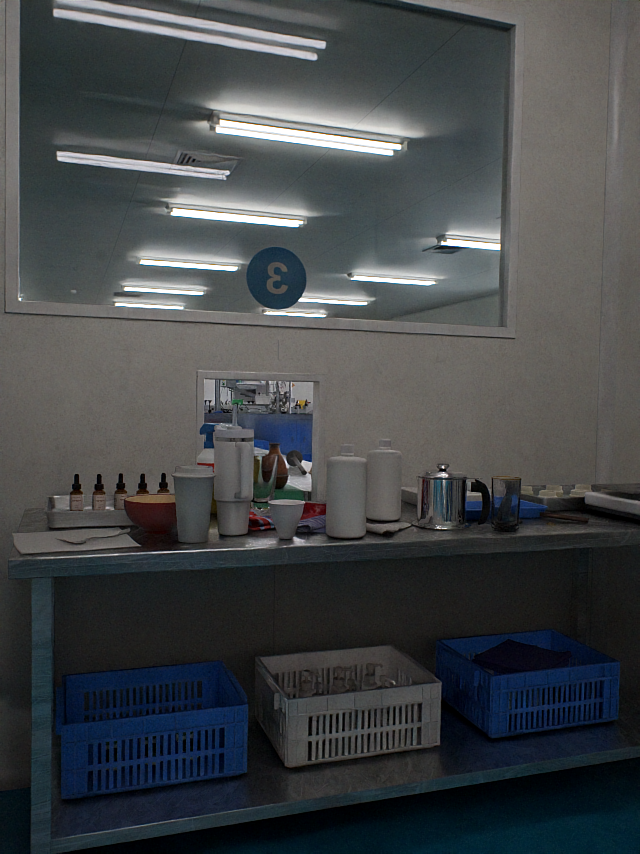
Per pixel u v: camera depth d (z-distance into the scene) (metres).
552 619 2.572
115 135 4.860
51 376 2.023
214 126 4.665
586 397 2.577
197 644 2.183
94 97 4.246
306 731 1.773
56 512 1.697
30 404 2.010
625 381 2.522
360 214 6.811
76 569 1.426
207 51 3.655
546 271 2.504
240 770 1.728
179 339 2.128
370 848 1.766
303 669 2.083
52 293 12.549
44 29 3.465
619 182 2.551
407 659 2.053
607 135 2.558
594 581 2.620
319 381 2.263
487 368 2.449
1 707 2.019
